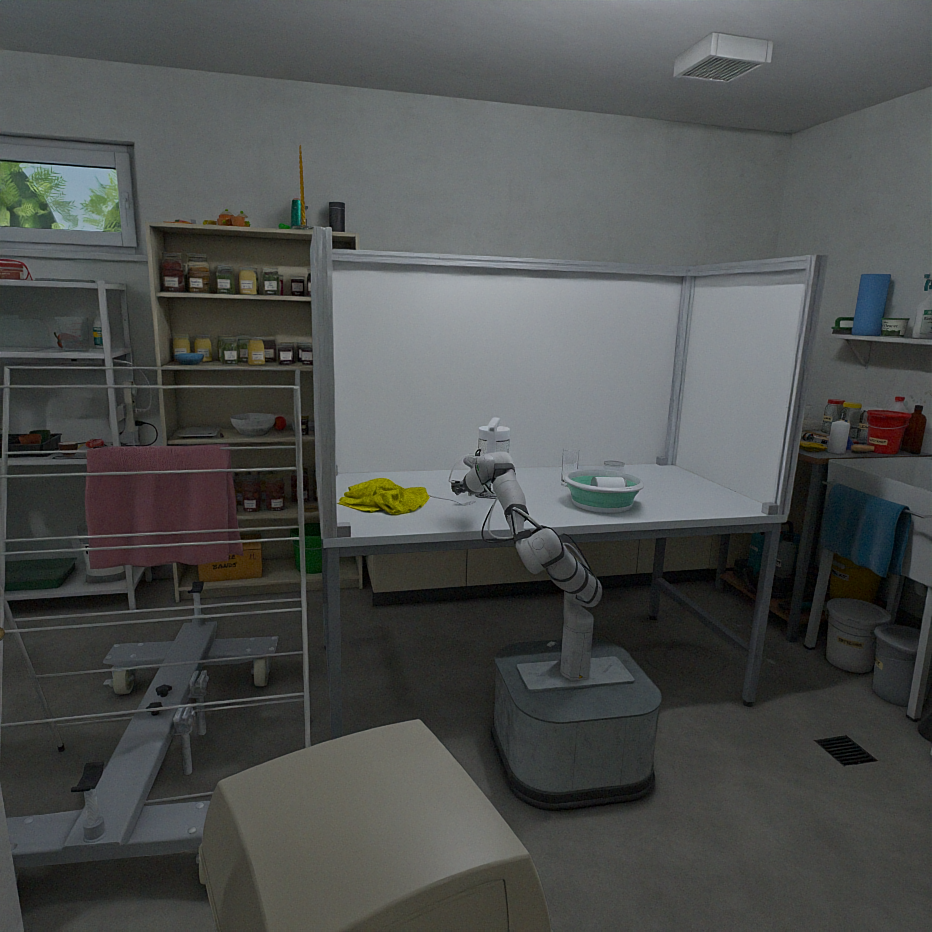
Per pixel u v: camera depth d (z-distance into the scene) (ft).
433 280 8.559
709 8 7.339
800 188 12.100
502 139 11.078
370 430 8.829
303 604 6.339
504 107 10.966
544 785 6.384
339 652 6.750
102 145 10.001
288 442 11.406
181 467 6.249
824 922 5.329
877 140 10.469
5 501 5.879
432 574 10.502
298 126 10.315
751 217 12.468
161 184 10.063
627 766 6.471
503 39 8.358
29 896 5.348
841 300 11.257
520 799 6.521
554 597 11.176
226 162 10.199
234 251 10.501
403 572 10.377
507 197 11.321
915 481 9.491
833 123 11.315
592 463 9.719
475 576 10.690
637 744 6.437
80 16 8.048
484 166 11.112
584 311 9.139
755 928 5.259
